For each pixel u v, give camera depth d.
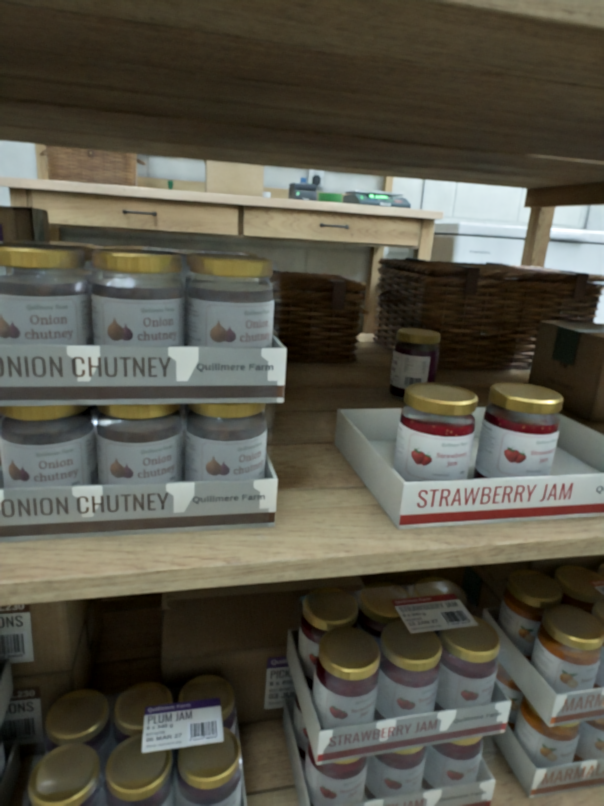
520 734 0.693
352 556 0.437
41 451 0.412
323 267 3.268
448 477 0.496
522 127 0.661
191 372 0.417
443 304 1.023
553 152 0.824
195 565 0.410
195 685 0.661
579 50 0.393
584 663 0.626
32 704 0.658
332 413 0.773
